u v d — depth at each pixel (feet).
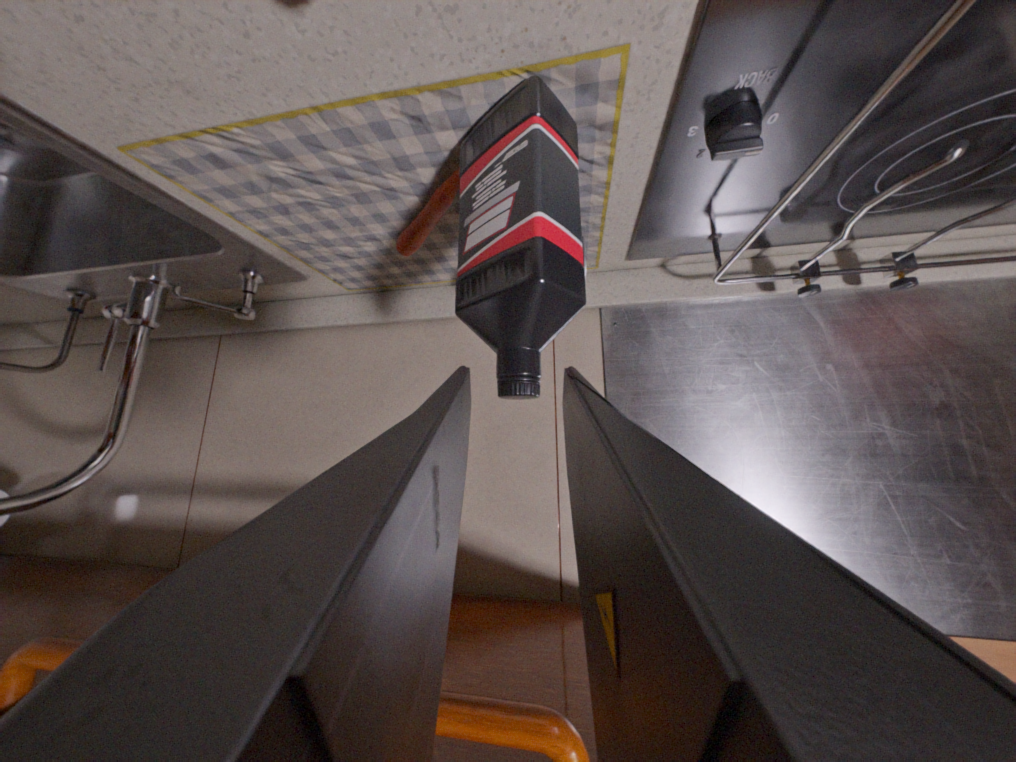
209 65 0.771
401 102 0.857
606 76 0.796
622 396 1.649
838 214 1.285
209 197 1.196
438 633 0.206
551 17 0.686
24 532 2.183
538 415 1.721
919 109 0.867
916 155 1.012
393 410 1.877
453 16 0.683
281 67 0.776
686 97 0.832
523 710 0.710
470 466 1.732
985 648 1.221
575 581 1.534
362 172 1.086
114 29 0.702
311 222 1.341
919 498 1.354
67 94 0.835
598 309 1.777
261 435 2.002
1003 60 0.753
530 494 1.649
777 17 0.672
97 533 2.076
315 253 1.571
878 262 1.526
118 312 1.773
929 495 1.350
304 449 1.930
